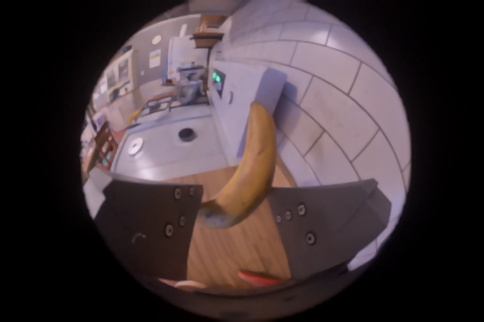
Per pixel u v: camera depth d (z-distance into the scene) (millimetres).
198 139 368
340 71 59
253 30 154
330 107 99
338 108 88
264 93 149
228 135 297
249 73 148
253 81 143
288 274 112
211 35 355
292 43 96
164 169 249
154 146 299
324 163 128
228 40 335
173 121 401
